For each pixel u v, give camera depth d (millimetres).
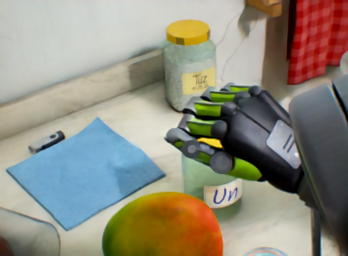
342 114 267
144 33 1193
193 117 597
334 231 267
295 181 578
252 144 570
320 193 263
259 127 577
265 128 579
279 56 1440
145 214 748
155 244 726
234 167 578
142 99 1183
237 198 882
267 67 1434
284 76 1482
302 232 864
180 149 585
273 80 1466
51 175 995
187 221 736
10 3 1007
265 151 572
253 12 1330
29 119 1106
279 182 579
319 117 272
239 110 579
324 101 277
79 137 1078
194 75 1091
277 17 1379
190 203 759
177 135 576
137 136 1082
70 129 1109
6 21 1018
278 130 583
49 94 1107
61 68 1123
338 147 261
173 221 735
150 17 1184
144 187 965
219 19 1284
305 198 581
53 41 1088
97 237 876
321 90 287
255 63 1405
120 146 1053
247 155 571
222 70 1356
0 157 1047
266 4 1232
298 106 284
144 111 1147
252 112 581
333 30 1379
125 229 748
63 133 1077
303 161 283
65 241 871
